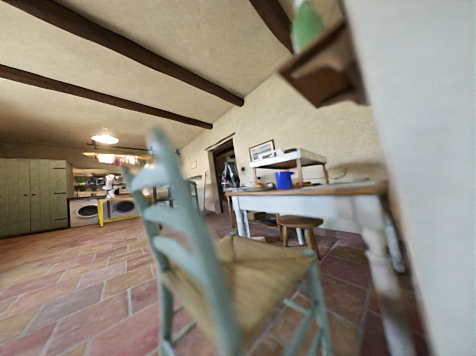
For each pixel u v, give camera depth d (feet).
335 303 2.064
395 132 0.630
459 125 0.511
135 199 1.357
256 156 6.646
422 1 0.556
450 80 0.520
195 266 0.813
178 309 1.490
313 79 1.250
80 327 2.025
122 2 3.219
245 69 5.348
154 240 1.385
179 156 14.571
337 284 2.431
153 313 2.158
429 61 0.552
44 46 3.986
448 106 0.526
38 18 3.128
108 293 2.698
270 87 5.838
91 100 6.319
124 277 3.187
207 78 5.626
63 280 3.275
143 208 1.379
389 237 2.646
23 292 2.949
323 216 1.505
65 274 3.536
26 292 2.942
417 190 0.593
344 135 4.025
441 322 0.566
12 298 2.789
